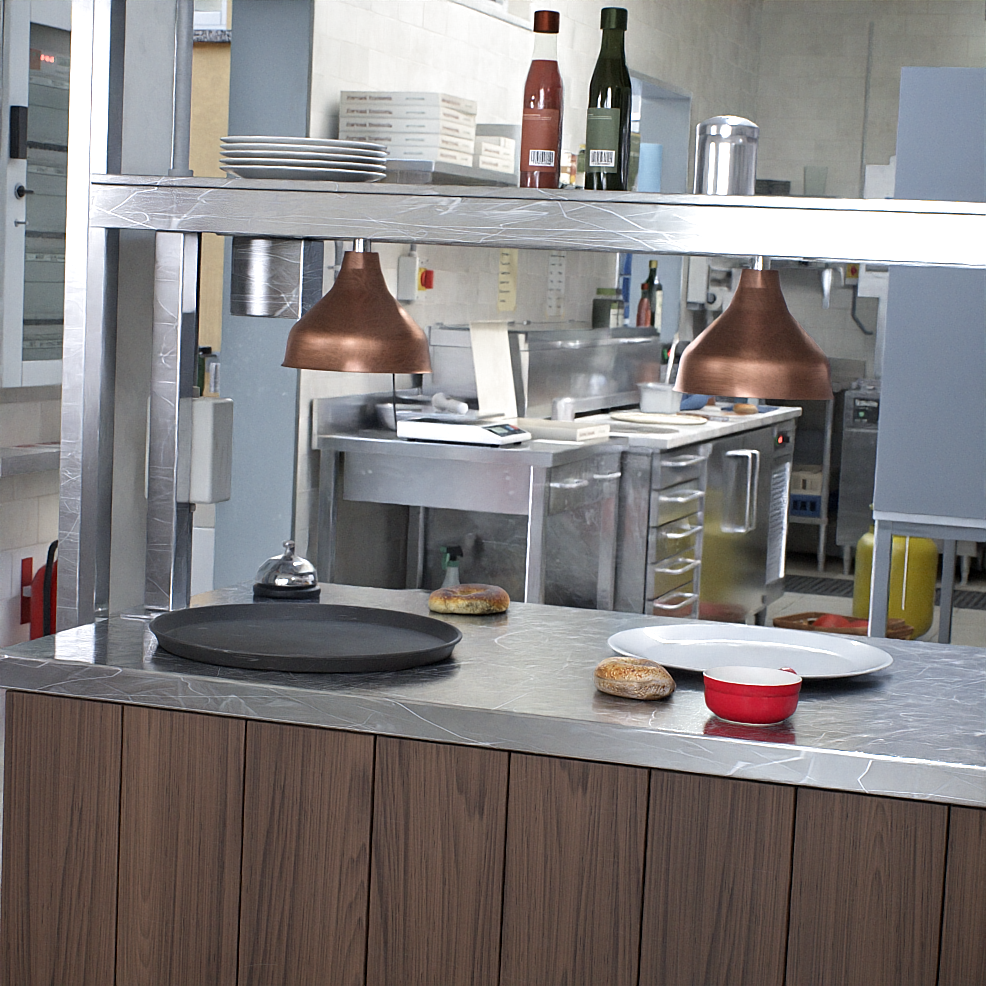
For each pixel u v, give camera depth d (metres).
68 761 2.374
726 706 2.181
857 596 8.248
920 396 5.094
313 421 5.921
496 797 2.213
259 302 2.741
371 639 2.556
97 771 2.364
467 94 6.901
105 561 2.665
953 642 8.347
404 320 2.555
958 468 5.080
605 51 8.286
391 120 5.848
